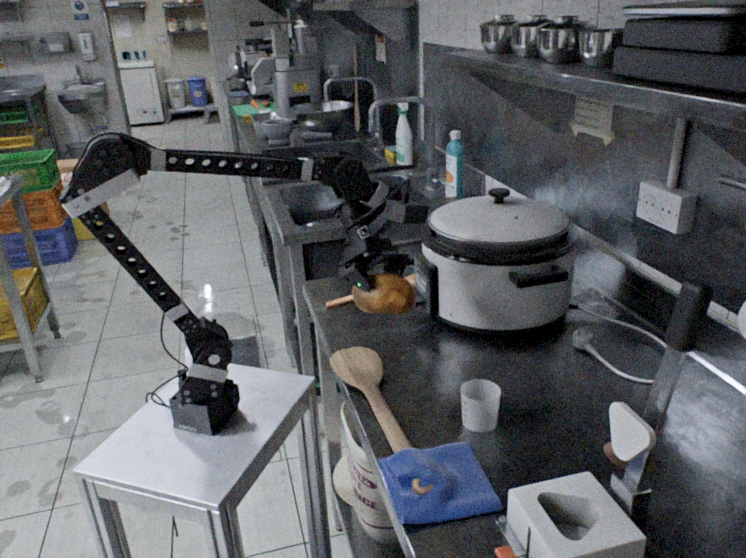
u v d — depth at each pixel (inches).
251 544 76.14
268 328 126.45
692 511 34.44
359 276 43.04
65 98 237.07
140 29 360.40
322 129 136.21
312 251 82.50
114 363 117.01
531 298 50.55
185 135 323.57
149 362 116.67
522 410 43.37
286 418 48.21
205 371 44.84
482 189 83.20
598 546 29.63
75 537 78.72
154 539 77.70
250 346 120.28
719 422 41.19
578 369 47.66
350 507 70.23
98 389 109.23
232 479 41.93
